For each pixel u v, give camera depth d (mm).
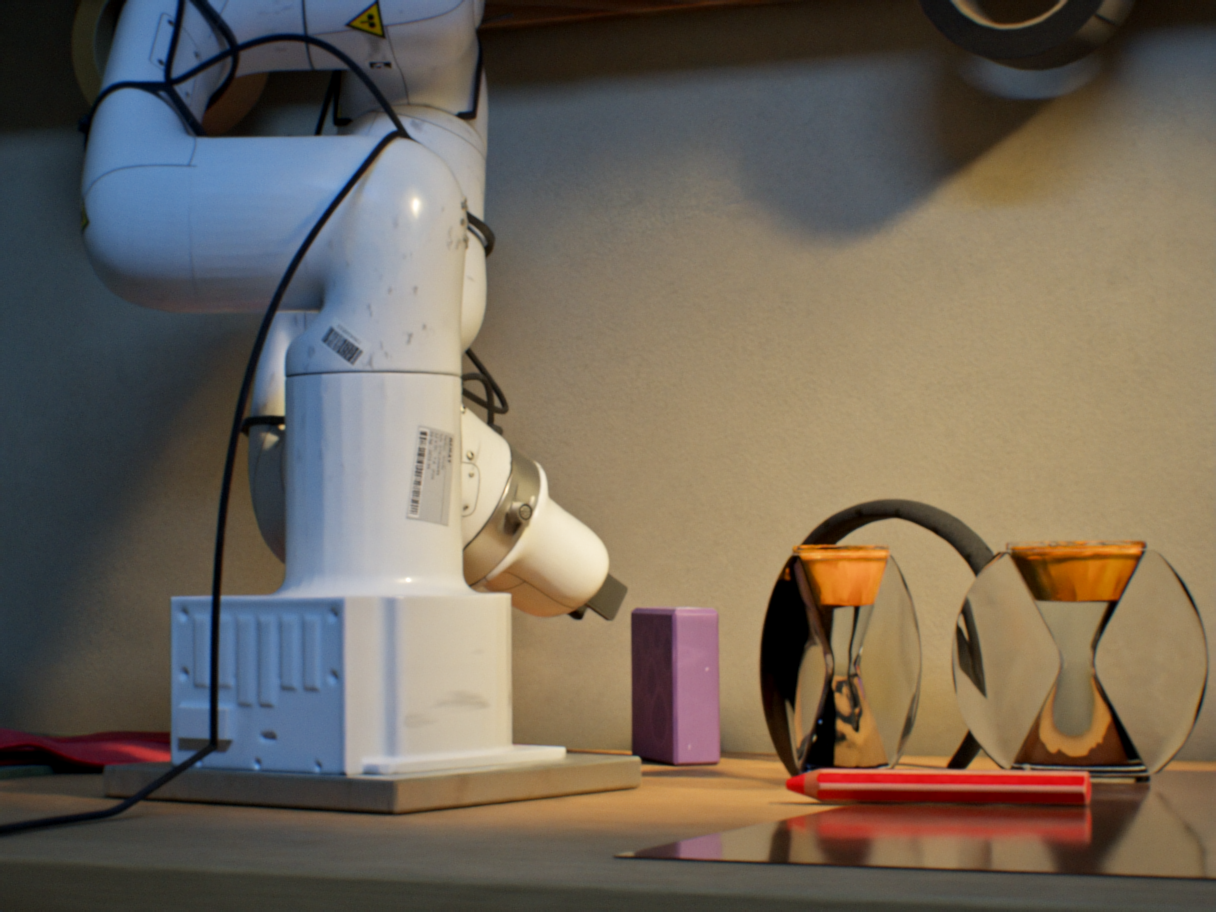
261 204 1281
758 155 1599
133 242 1286
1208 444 1486
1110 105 1513
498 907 944
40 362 1805
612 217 1636
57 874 1020
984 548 1421
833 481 1574
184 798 1261
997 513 1533
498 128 1670
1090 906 859
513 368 1661
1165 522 1494
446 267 1295
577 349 1643
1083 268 1517
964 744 1419
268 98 1738
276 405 1448
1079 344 1517
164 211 1282
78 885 1016
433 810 1215
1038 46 1448
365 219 1280
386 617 1236
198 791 1256
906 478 1556
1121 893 882
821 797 1224
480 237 1477
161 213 1282
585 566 1434
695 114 1616
